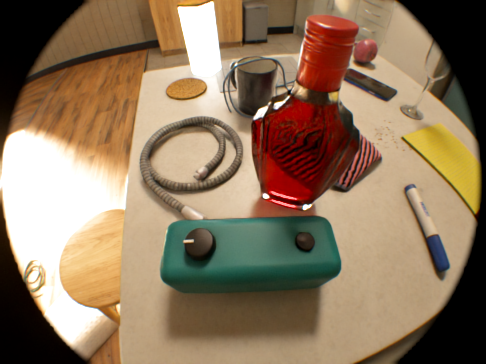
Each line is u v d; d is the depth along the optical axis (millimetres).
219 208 299
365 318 210
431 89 1232
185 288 191
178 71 563
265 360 191
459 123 430
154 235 275
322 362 187
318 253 182
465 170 331
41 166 1356
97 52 2451
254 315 218
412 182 323
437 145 370
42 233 1041
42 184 1255
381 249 258
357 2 1599
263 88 377
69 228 1065
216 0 2044
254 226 198
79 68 2393
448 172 328
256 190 317
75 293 476
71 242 562
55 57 2286
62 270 510
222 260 179
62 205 1156
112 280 503
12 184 1259
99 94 1927
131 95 1879
